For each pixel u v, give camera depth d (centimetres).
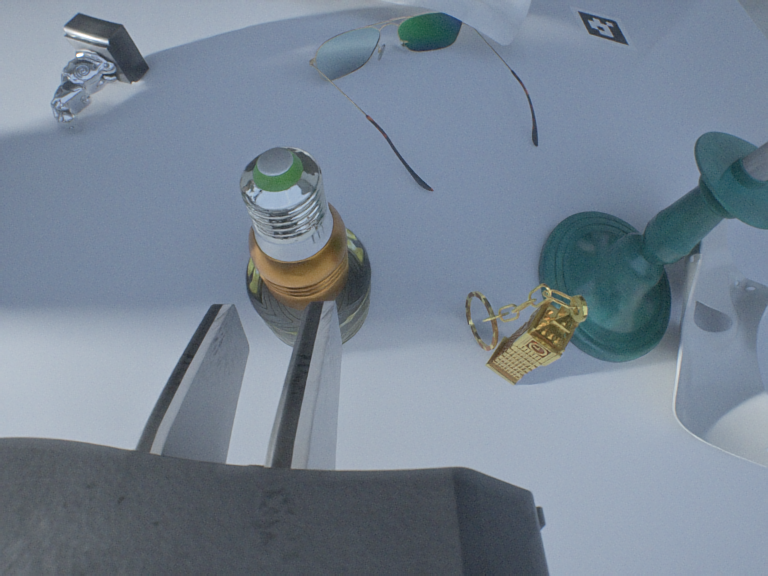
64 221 22.9
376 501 5.1
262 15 32.6
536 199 25.3
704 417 19.6
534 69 31.1
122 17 32.9
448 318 21.8
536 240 24.1
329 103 27.6
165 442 7.0
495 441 19.4
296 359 9.2
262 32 31.4
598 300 21.0
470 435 19.5
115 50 24.7
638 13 39.1
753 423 19.0
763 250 25.5
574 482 18.5
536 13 35.8
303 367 9.0
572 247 23.0
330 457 9.2
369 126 26.9
